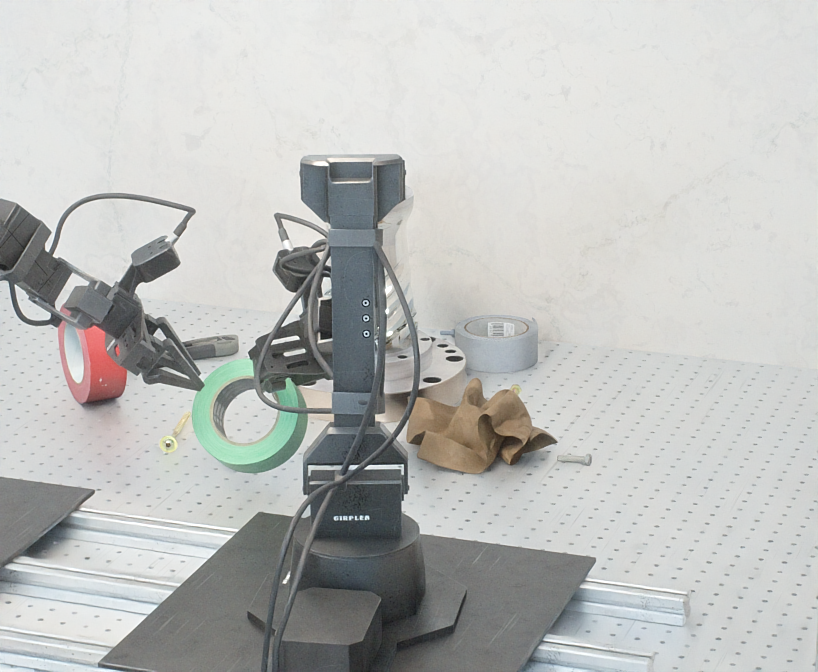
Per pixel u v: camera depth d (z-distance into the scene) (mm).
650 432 2870
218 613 2314
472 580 2382
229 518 2629
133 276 2618
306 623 2169
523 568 2408
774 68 2973
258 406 2965
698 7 2982
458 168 3162
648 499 2670
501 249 3177
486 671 2192
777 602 2411
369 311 2237
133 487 2717
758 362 3102
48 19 3303
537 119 3102
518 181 3138
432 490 2701
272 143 3244
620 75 3045
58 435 2876
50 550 2551
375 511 2275
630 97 3050
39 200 3399
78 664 2265
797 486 2702
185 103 3271
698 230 3074
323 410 2300
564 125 3092
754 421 2900
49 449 2832
